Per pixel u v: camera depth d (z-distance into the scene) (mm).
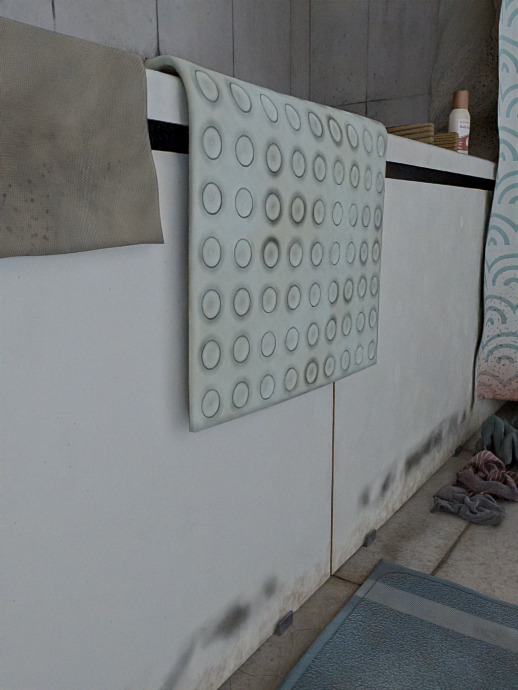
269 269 521
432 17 1608
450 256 1004
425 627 660
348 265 647
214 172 450
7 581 375
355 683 582
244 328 504
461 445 1187
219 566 560
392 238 801
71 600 419
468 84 1455
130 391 443
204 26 1445
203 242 450
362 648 629
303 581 701
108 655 455
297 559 683
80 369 403
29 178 337
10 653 383
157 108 420
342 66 1778
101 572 439
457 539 854
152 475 472
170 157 450
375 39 1707
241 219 482
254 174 487
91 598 434
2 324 353
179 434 493
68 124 354
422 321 929
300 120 540
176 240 465
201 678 556
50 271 376
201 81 434
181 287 475
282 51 1716
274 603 651
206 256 455
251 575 607
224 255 471
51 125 345
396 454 901
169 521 495
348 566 787
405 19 1650
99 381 418
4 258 350
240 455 568
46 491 392
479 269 1153
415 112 1678
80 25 1165
